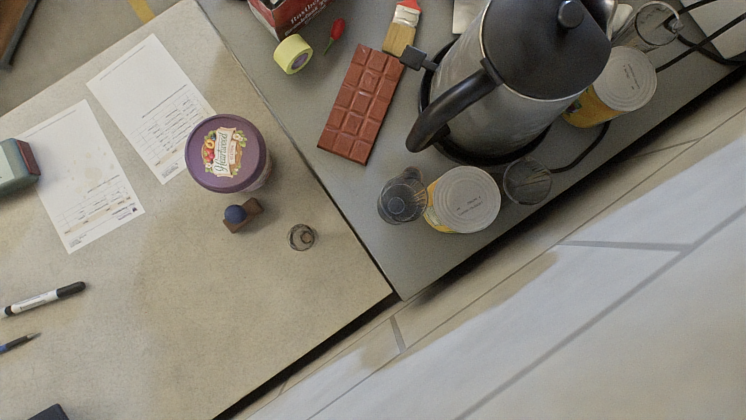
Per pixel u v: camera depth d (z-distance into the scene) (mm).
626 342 241
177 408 722
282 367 728
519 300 402
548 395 242
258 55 622
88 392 722
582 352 260
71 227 741
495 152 562
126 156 751
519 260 521
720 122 513
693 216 330
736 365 180
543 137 595
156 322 731
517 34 398
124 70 761
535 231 602
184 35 767
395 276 602
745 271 231
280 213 746
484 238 607
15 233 739
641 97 520
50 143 750
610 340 252
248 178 636
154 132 754
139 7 1551
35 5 1548
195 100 758
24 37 1540
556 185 613
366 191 610
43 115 754
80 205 743
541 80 397
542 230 583
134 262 738
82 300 733
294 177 751
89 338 728
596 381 226
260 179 693
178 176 749
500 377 295
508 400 263
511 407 254
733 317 205
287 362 729
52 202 743
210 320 733
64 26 1544
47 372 724
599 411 205
